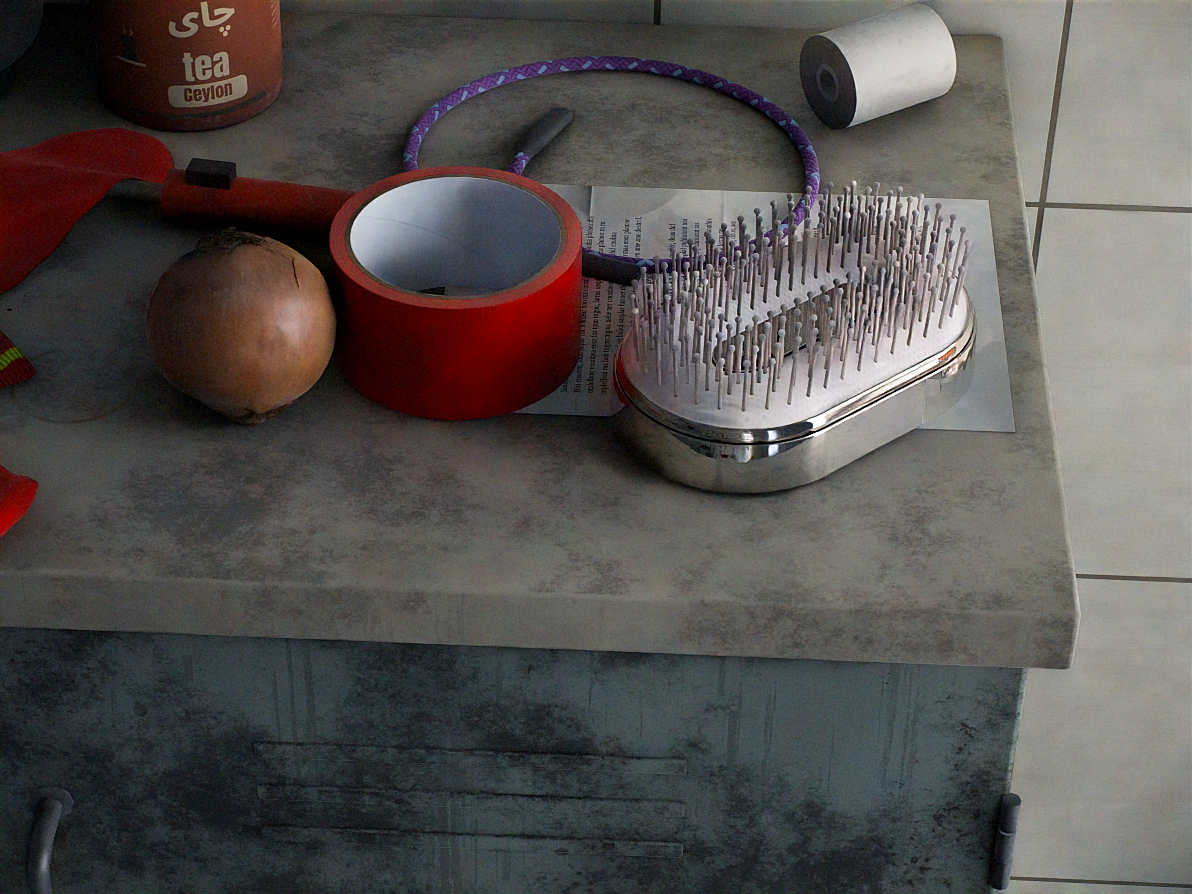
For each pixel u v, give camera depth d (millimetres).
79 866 1188
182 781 1154
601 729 1125
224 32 1284
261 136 1310
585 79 1353
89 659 1114
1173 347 1507
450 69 1358
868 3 1386
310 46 1373
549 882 1181
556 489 1113
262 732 1134
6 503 1079
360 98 1337
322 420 1145
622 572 1075
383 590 1068
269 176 1284
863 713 1113
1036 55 1400
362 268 1130
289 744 1136
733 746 1128
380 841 1168
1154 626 1630
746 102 1336
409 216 1188
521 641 1081
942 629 1068
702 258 1131
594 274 1217
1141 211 1454
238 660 1110
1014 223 1263
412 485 1114
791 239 1153
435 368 1128
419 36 1382
